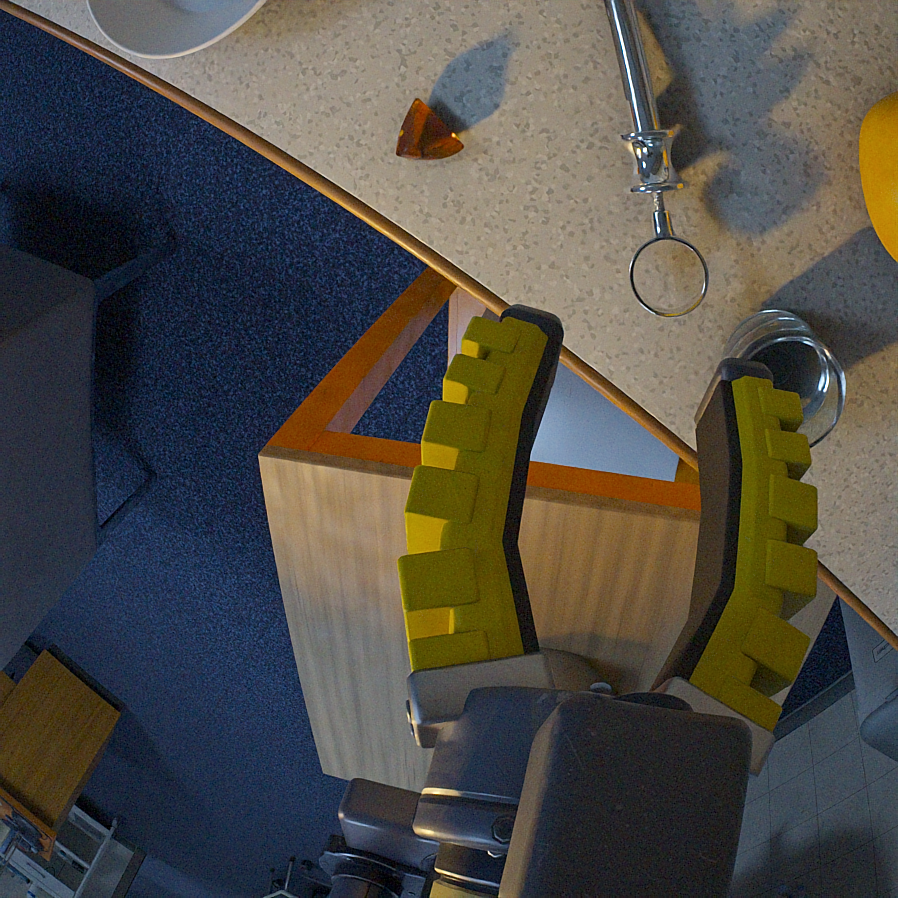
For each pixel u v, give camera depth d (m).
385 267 1.221
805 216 0.220
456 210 0.254
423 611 0.105
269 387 1.415
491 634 0.103
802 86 0.194
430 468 0.118
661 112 0.215
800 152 0.208
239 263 1.278
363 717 0.660
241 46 0.231
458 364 0.130
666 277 0.248
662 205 0.219
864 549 0.286
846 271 0.226
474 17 0.211
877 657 1.066
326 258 1.235
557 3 0.202
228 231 1.245
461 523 0.113
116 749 2.721
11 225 1.341
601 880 0.054
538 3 0.203
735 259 0.237
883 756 1.183
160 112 1.130
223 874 3.379
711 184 0.225
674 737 0.062
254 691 2.040
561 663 0.532
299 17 0.221
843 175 0.207
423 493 0.115
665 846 0.056
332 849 0.458
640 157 0.210
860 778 1.207
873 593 0.298
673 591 0.489
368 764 0.711
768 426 0.127
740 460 0.124
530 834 0.059
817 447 0.267
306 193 1.174
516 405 0.127
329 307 1.288
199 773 2.547
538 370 0.133
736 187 0.223
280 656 1.897
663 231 0.221
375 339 0.702
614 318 0.262
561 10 0.203
